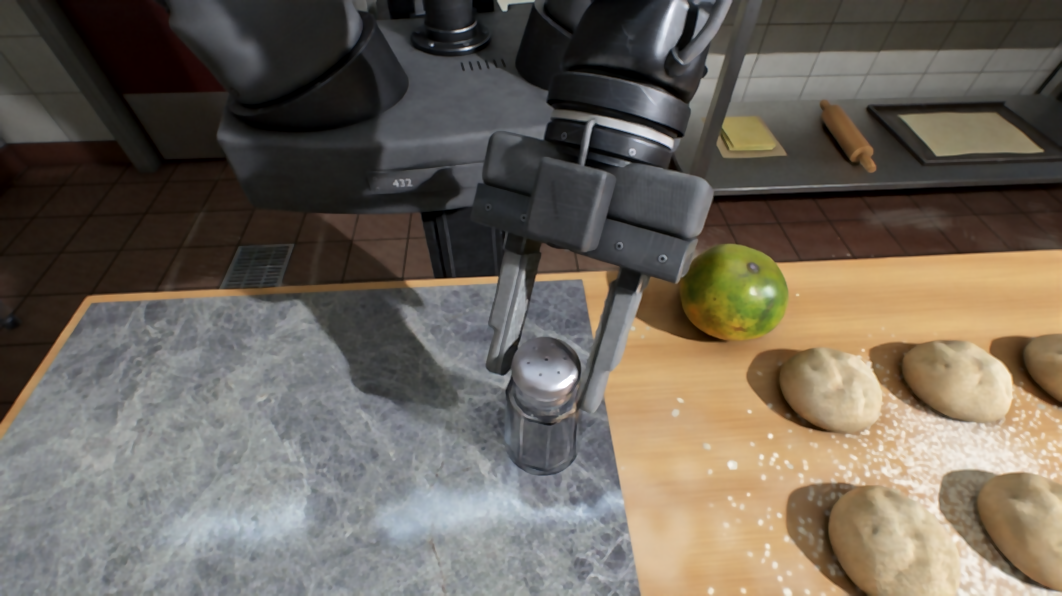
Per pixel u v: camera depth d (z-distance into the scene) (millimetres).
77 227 1799
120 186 1958
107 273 1654
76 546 292
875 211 1927
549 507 310
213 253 1723
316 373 371
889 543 272
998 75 2075
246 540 295
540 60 482
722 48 1897
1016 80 2099
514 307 270
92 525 299
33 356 1438
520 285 267
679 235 219
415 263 1706
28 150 1985
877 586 271
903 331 407
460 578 284
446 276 970
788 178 1688
